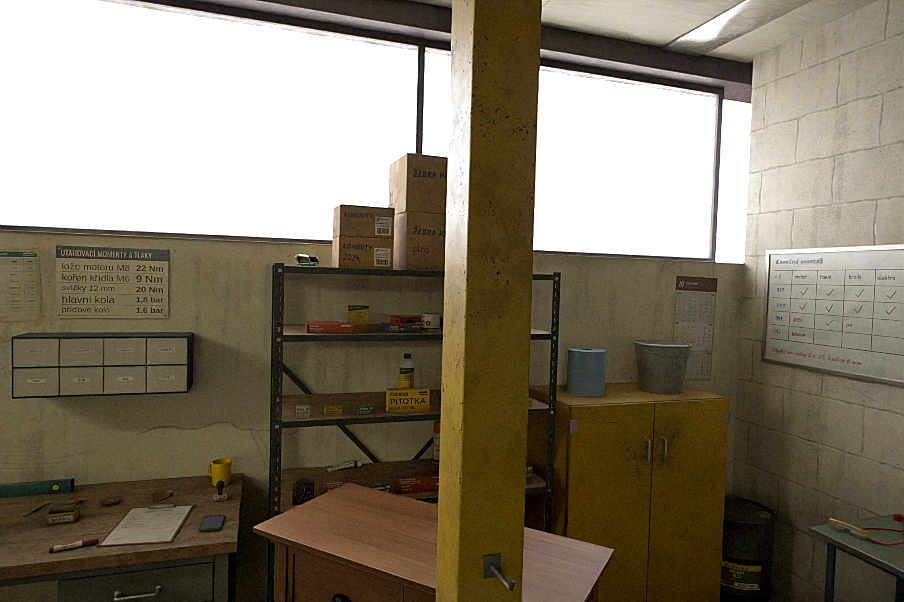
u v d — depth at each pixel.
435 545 1.572
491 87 0.687
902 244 2.593
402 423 2.842
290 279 2.641
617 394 2.865
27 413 2.339
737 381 3.500
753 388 3.386
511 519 0.723
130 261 2.426
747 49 3.329
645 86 3.632
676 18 2.958
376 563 1.464
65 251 2.350
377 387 2.794
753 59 3.420
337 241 2.337
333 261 2.429
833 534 2.346
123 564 1.826
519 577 0.731
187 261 2.500
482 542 0.712
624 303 3.217
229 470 2.439
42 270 2.332
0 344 2.299
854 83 2.830
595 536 2.640
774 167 3.268
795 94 3.145
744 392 3.448
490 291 0.699
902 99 2.616
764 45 3.268
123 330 2.435
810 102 3.058
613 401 2.693
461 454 0.698
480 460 0.706
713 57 3.450
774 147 3.270
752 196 3.412
